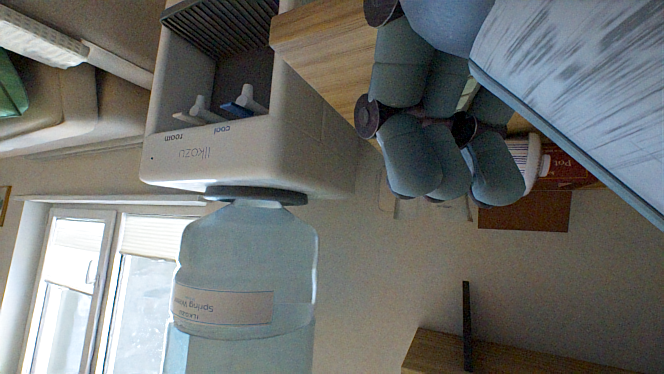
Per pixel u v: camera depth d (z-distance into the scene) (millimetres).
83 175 1334
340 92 278
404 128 68
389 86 66
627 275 453
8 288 1542
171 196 917
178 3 474
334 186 521
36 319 1572
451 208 586
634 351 436
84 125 732
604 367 438
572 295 479
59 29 583
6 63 627
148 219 1277
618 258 461
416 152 66
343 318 654
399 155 67
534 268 508
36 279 1606
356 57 219
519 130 358
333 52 214
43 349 1670
